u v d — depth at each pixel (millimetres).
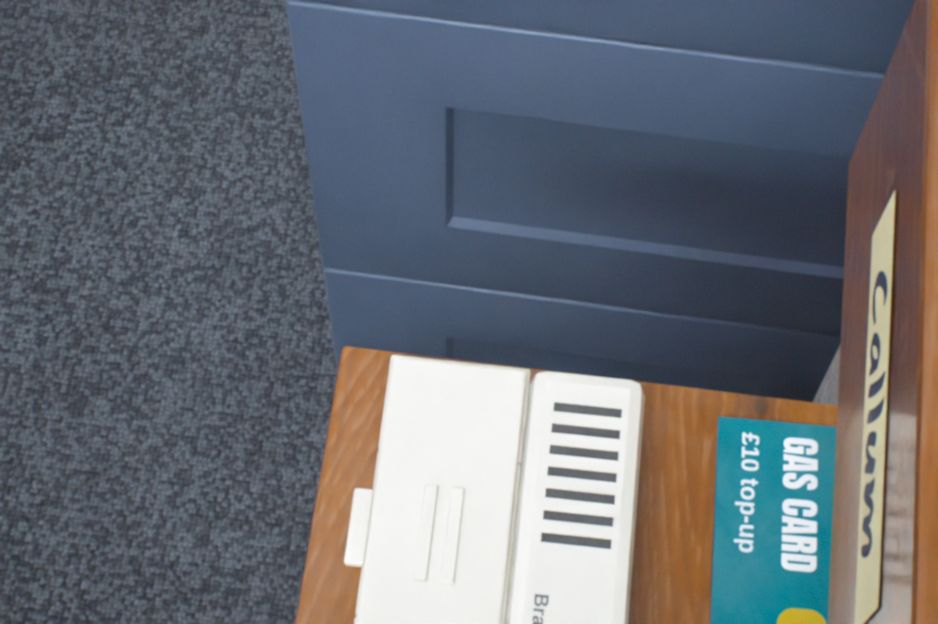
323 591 572
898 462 332
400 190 1012
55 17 1662
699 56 852
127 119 1618
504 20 847
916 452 318
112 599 1436
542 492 555
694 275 1054
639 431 566
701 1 812
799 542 579
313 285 1551
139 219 1576
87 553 1451
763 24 821
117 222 1575
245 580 1443
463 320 1156
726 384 1204
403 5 848
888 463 342
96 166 1598
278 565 1448
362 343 1213
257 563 1449
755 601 570
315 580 574
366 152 979
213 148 1606
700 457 592
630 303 1100
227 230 1573
